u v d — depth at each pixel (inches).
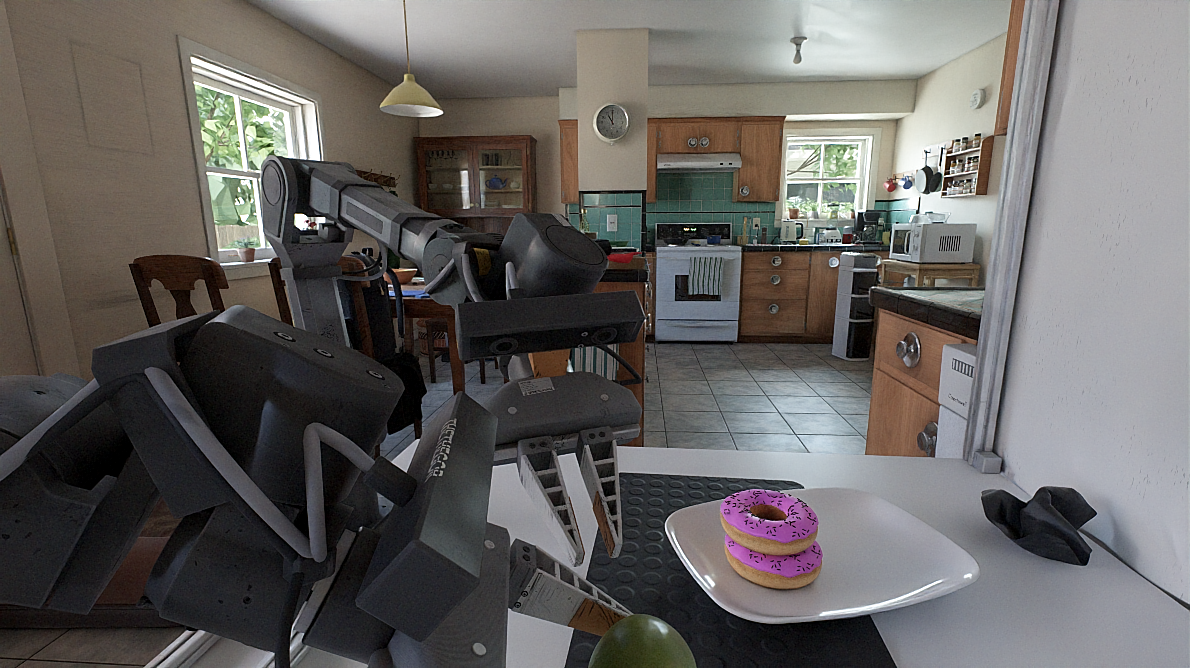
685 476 34.13
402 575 6.52
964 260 153.96
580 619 11.81
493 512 30.21
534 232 15.79
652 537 27.45
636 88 143.94
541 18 134.11
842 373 163.58
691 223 216.98
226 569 7.73
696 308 199.73
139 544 61.83
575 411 14.53
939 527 28.47
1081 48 28.85
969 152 158.90
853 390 146.62
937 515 29.65
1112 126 26.66
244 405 7.66
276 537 7.25
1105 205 26.97
